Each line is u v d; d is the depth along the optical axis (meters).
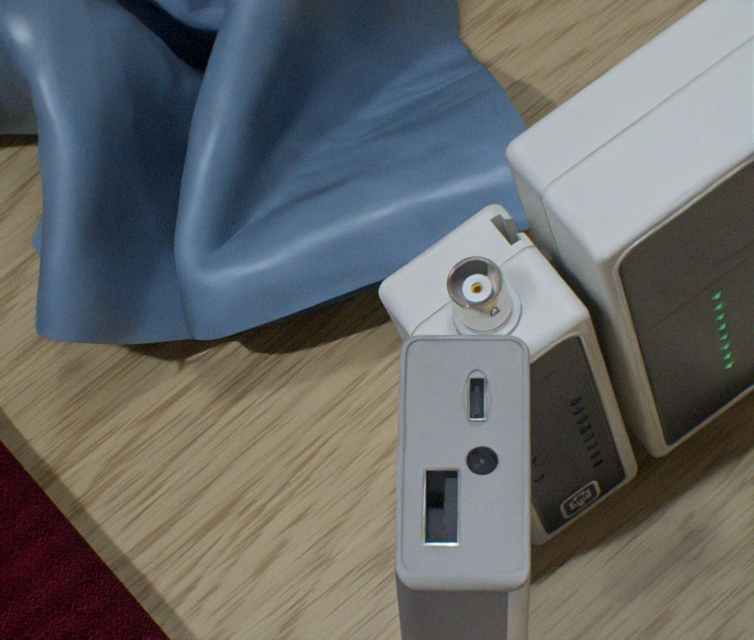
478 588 0.343
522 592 0.345
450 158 0.464
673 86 0.380
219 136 0.460
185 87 0.478
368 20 0.499
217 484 0.475
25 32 0.452
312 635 0.457
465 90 0.484
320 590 0.461
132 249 0.472
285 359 0.489
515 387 0.358
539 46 0.524
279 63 0.465
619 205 0.374
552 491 0.441
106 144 0.457
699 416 0.456
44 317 0.454
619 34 0.524
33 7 0.454
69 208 0.449
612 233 0.372
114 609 0.452
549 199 0.378
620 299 0.387
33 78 0.450
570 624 0.453
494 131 0.467
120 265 0.467
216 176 0.460
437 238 0.459
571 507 0.454
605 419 0.427
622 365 0.418
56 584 0.456
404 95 0.502
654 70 0.382
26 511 0.464
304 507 0.471
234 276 0.457
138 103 0.467
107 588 0.454
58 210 0.450
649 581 0.457
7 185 0.517
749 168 0.377
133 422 0.484
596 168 0.377
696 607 0.453
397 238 0.458
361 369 0.486
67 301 0.452
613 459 0.447
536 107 0.516
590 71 0.519
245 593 0.462
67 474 0.479
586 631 0.452
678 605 0.453
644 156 0.376
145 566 0.467
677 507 0.464
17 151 0.521
